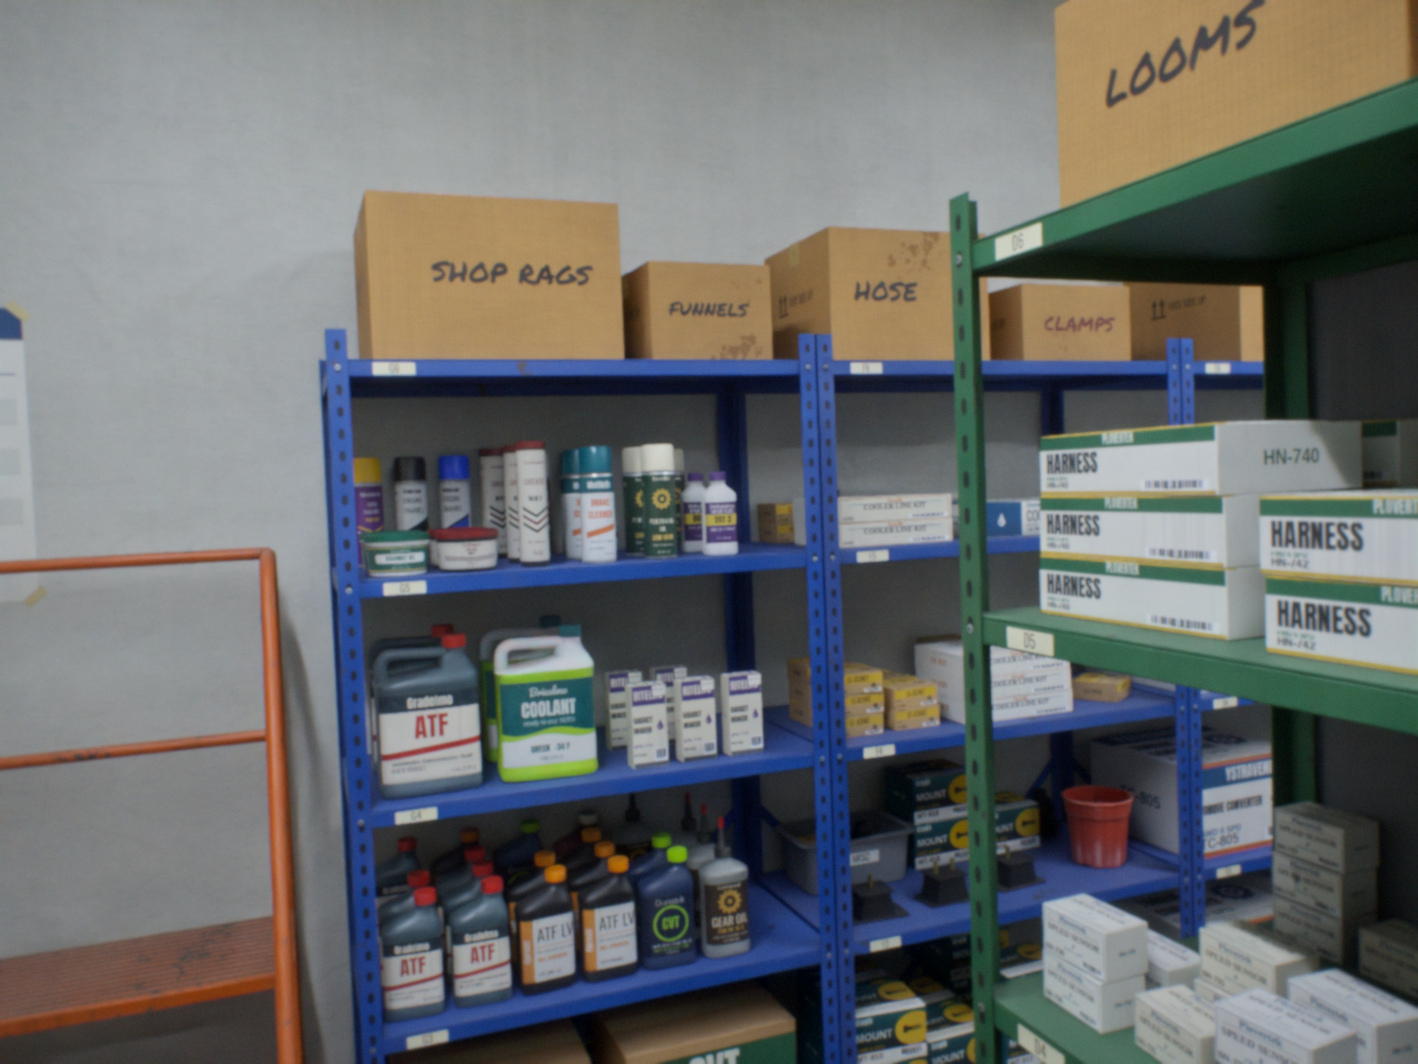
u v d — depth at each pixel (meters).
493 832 2.461
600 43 2.511
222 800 2.263
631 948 2.144
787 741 2.316
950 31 2.836
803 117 2.694
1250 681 0.821
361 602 2.352
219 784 2.260
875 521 2.316
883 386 2.758
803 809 2.732
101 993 1.876
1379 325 1.215
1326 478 0.950
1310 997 0.933
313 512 2.314
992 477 2.908
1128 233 1.100
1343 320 1.256
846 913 2.249
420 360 1.934
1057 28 1.089
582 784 2.052
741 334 2.230
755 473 2.668
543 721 2.079
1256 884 3.014
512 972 2.173
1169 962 1.109
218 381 2.245
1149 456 0.985
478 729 2.048
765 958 2.199
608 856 2.237
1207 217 1.041
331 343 1.877
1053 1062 1.063
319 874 2.333
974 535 1.138
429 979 2.004
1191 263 1.259
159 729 2.219
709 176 2.611
